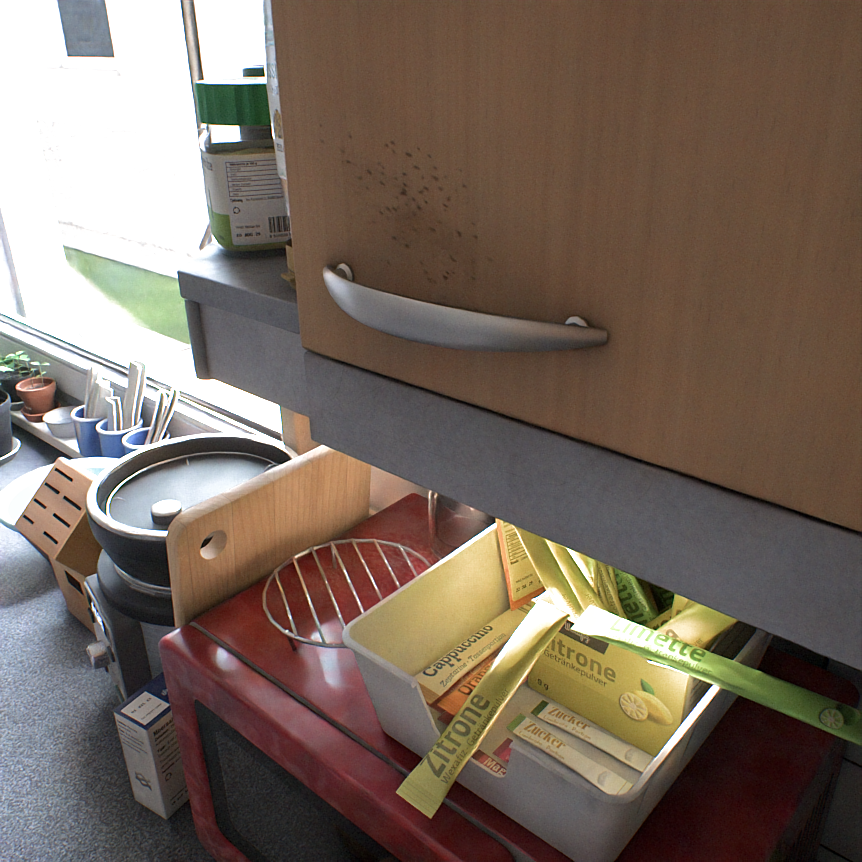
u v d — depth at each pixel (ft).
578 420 1.105
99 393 4.539
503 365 1.158
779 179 0.836
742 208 0.870
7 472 4.890
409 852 1.730
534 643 1.805
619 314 1.010
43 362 5.281
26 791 2.845
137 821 2.730
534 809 1.607
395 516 2.755
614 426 1.071
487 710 1.729
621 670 1.802
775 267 0.869
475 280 1.139
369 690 1.846
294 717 1.970
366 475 2.703
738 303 0.908
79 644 3.517
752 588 1.034
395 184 1.175
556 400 1.118
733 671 1.635
